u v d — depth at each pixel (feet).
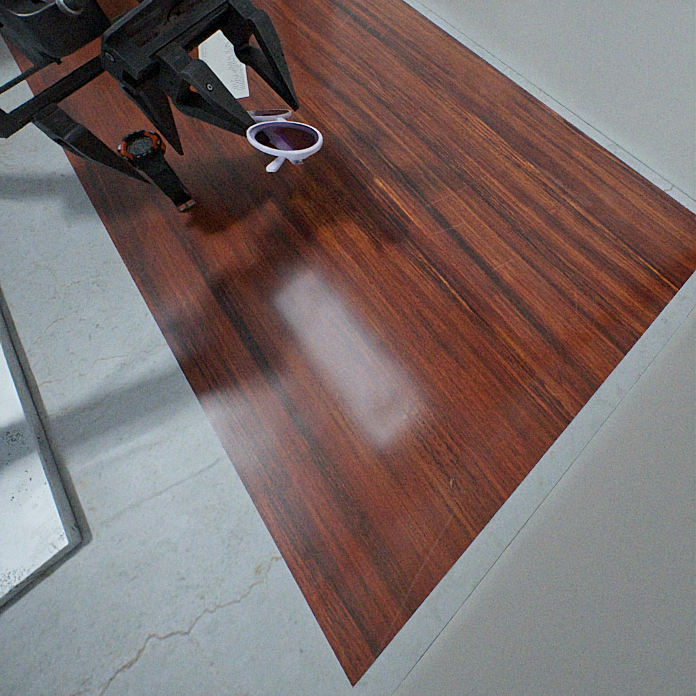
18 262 1.240
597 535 0.662
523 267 1.292
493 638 0.668
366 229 1.341
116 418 1.034
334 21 1.912
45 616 0.843
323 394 1.077
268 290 1.219
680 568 0.465
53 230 1.300
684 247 1.353
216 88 0.916
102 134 1.504
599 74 1.473
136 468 0.981
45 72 1.660
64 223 1.315
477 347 1.157
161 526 0.926
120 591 0.867
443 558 0.912
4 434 0.970
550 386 1.110
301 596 0.875
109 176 1.409
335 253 1.291
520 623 0.639
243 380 1.087
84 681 0.798
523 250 1.324
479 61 1.804
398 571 0.898
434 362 1.131
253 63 1.105
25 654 0.814
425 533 0.934
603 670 0.439
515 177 1.477
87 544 0.905
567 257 1.317
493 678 0.583
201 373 1.092
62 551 0.868
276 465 0.991
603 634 0.480
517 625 0.641
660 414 0.834
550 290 1.255
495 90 1.711
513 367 1.132
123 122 1.538
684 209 1.433
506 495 0.978
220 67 1.714
